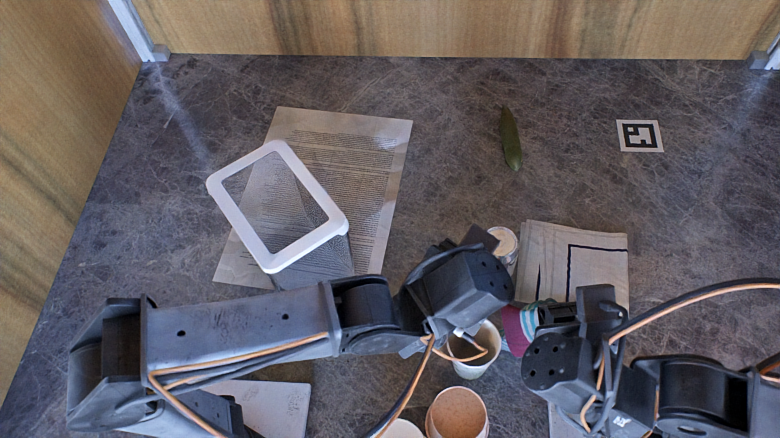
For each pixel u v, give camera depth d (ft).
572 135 3.839
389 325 1.769
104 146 3.920
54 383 3.134
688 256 3.350
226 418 2.401
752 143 3.739
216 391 3.015
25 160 3.192
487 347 2.990
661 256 3.358
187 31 4.219
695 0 3.724
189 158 3.884
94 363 1.719
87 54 3.708
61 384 3.130
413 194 3.656
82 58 3.658
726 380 1.673
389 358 3.119
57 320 3.322
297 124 3.994
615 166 3.696
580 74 4.115
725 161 3.677
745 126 3.812
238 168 2.888
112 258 3.515
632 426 1.880
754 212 3.479
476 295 1.792
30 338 3.274
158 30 4.230
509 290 1.898
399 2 3.878
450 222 3.538
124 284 3.421
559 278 3.300
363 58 4.295
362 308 1.779
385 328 1.781
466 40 4.119
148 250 3.533
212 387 3.027
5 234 3.065
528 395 2.987
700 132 3.803
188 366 1.554
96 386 1.685
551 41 4.078
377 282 1.883
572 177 3.668
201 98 4.160
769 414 1.628
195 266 3.461
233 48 4.330
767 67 4.037
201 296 3.358
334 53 4.306
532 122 3.911
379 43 4.194
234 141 3.943
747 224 3.440
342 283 1.824
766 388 1.663
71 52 3.551
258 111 4.073
